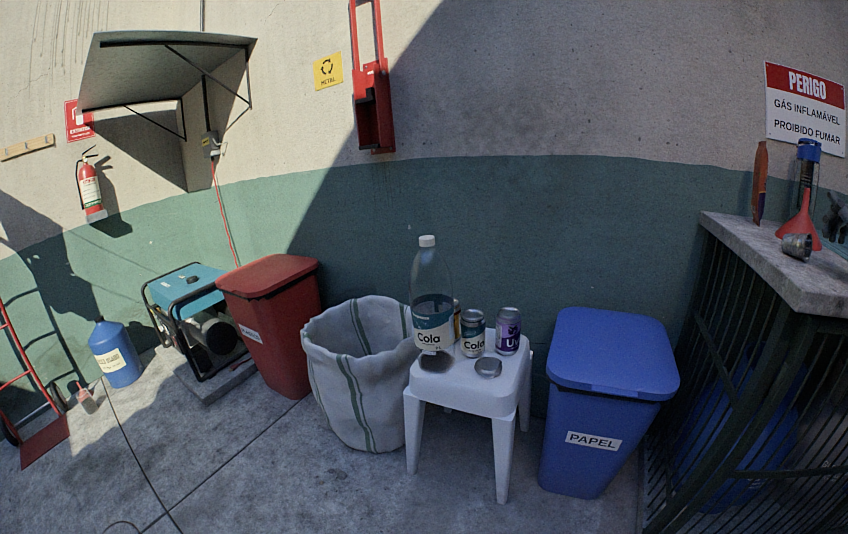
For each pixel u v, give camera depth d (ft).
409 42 2.695
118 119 4.203
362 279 4.170
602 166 2.350
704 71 1.600
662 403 1.648
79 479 2.105
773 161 1.516
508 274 3.150
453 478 2.939
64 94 2.945
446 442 3.421
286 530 2.325
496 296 3.307
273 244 4.914
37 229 3.035
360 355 4.167
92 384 4.056
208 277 4.671
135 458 2.799
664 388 1.624
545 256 2.894
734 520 1.436
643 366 1.833
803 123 1.208
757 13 1.081
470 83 2.610
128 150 4.586
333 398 3.068
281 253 4.885
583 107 2.242
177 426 3.506
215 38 3.082
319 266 4.513
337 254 4.232
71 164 3.501
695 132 1.840
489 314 3.429
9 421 1.953
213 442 3.334
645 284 2.493
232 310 3.868
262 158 4.326
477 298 3.429
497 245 3.095
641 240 2.391
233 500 2.567
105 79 2.697
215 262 6.398
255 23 3.462
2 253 2.353
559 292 2.949
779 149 1.447
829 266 0.807
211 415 3.807
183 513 2.254
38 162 2.828
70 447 2.528
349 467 3.133
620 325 2.332
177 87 4.397
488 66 2.471
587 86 2.155
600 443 2.043
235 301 3.680
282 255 4.494
